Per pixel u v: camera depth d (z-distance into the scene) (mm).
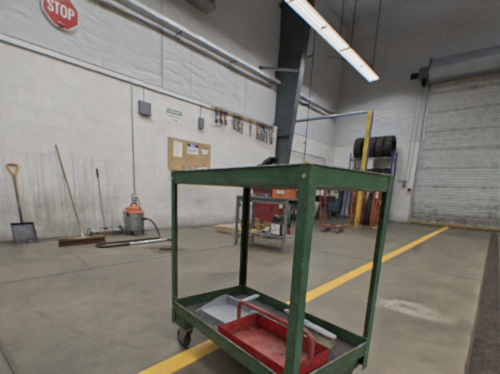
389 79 9644
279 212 6988
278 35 7645
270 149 7988
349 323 1850
